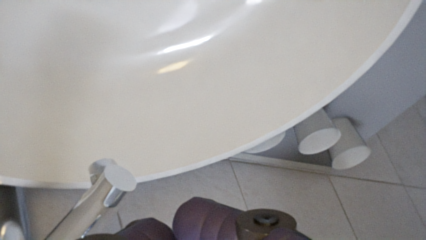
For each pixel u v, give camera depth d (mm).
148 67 649
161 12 617
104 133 621
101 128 622
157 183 801
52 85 615
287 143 947
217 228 124
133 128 631
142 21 618
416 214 1139
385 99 928
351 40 577
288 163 991
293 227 120
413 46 839
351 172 1091
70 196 709
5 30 572
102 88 637
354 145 897
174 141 630
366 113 944
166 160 621
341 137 908
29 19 574
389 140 1244
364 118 954
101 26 608
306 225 931
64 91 620
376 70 859
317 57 602
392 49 830
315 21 604
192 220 127
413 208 1146
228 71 644
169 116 640
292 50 619
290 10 619
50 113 605
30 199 676
